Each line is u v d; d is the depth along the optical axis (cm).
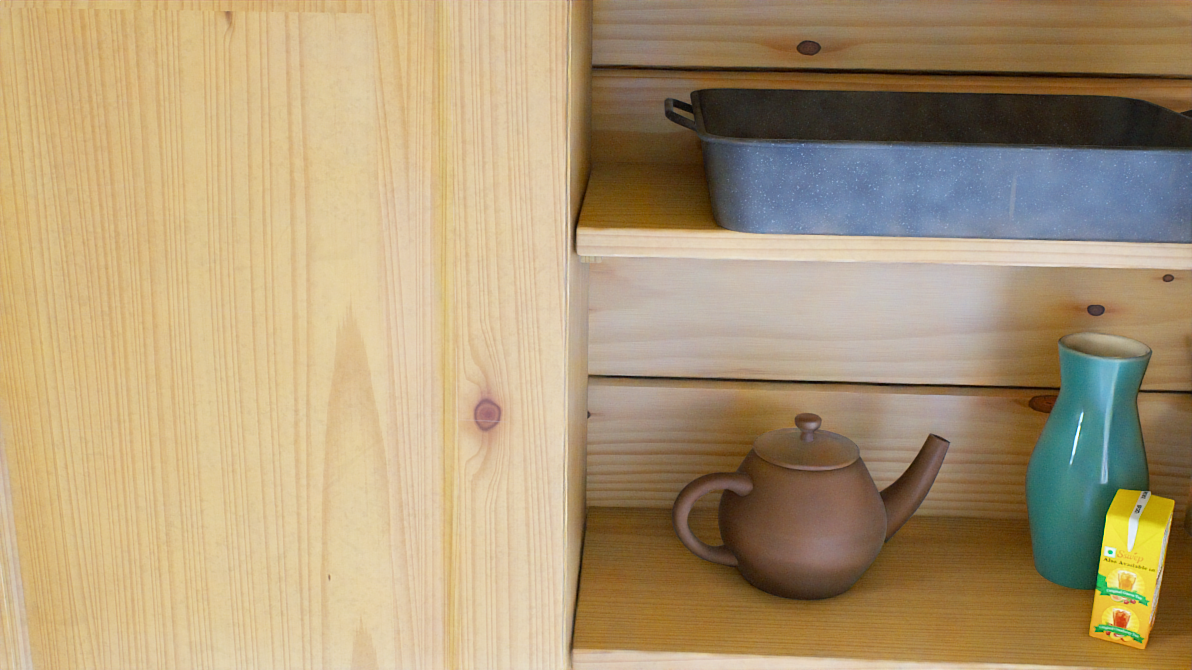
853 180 86.8
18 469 91.6
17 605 94.4
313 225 84.8
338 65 81.8
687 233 90.1
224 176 84.2
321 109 82.6
